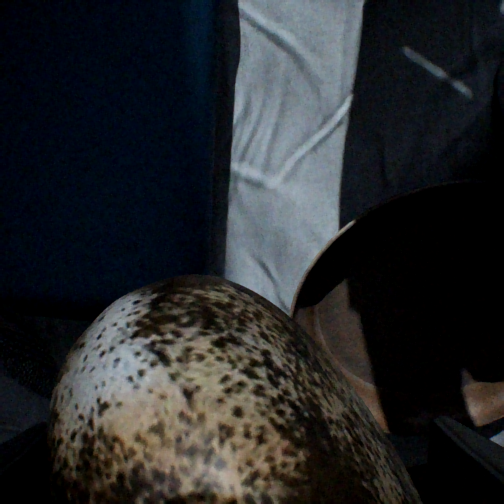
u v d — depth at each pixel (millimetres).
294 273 411
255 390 74
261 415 72
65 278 346
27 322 435
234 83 341
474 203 373
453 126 352
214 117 315
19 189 315
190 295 86
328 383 88
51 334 441
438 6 314
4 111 291
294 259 405
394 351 440
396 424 456
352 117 351
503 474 69
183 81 290
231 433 69
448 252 393
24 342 440
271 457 69
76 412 76
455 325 427
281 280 414
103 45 274
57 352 451
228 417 70
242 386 74
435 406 462
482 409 453
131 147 303
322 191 378
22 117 292
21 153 303
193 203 330
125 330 81
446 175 370
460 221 380
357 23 321
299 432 73
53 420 79
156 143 304
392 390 461
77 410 76
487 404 453
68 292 352
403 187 375
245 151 364
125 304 88
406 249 392
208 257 362
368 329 429
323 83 340
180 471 67
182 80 289
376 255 395
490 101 343
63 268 342
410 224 382
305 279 375
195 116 303
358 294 412
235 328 82
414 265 399
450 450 84
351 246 391
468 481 77
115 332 82
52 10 263
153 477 67
